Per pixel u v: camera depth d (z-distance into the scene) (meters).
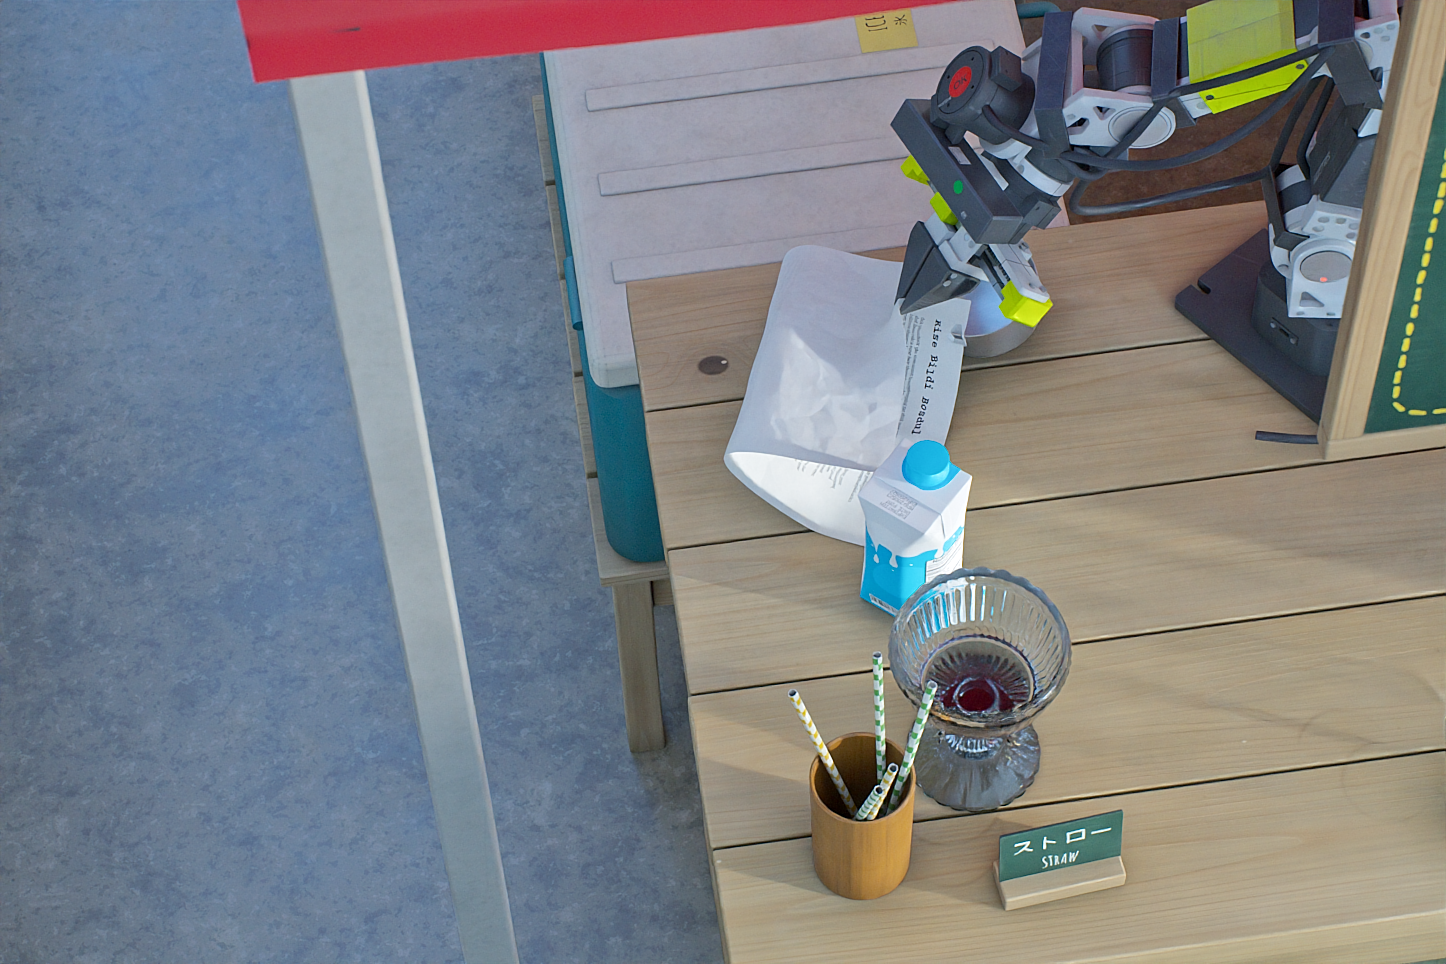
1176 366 2.611
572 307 2.964
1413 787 2.404
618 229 2.955
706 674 2.475
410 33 1.359
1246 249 2.659
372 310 1.518
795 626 2.495
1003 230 2.391
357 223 1.467
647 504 3.062
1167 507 2.541
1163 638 2.479
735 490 2.562
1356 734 2.430
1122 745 2.431
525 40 1.370
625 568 3.143
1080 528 2.533
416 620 1.731
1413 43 1.474
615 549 3.144
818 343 2.510
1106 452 2.570
